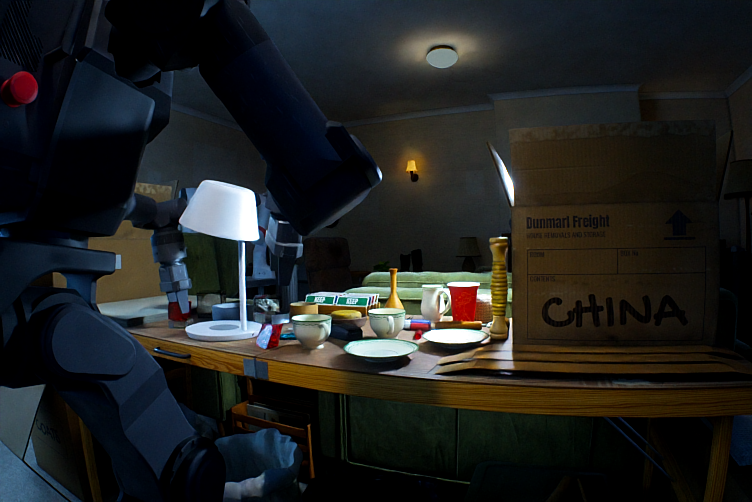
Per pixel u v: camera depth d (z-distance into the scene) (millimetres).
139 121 458
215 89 425
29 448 1465
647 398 495
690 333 628
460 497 1372
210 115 4509
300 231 514
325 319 820
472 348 779
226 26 388
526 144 733
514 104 4030
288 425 1563
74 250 422
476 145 4493
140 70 420
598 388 524
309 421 1564
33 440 1331
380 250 4962
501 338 857
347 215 5137
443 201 4652
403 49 3109
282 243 751
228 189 892
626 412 506
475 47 3041
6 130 304
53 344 366
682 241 637
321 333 815
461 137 4560
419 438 1298
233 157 4961
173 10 335
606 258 698
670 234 647
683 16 2193
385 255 4936
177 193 4144
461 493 1399
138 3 330
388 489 1015
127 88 428
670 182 638
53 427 1220
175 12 336
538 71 3439
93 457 1136
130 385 480
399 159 4861
